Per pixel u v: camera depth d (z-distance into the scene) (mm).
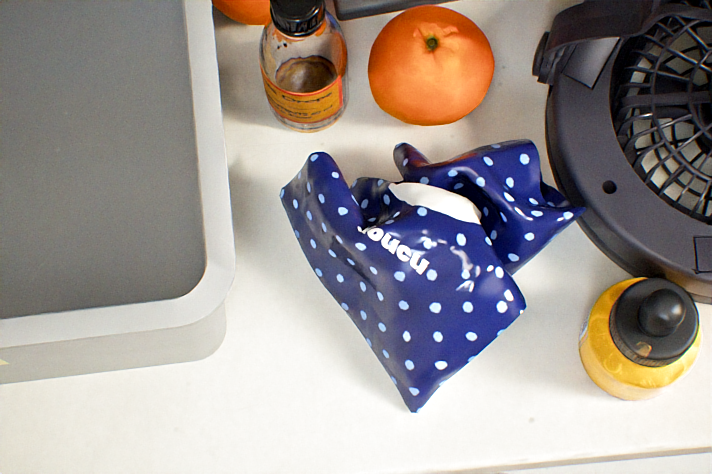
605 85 665
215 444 663
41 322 526
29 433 665
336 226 638
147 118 703
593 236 674
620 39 671
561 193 686
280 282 684
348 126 706
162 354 635
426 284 627
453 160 641
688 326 613
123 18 717
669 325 593
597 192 651
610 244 662
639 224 646
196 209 689
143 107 704
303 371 672
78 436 665
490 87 711
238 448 663
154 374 673
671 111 675
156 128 701
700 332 639
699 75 712
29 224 688
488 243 628
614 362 633
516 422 665
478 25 721
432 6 682
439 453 661
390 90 670
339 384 671
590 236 679
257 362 674
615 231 647
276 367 673
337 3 712
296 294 683
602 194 650
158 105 704
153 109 704
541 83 712
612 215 647
